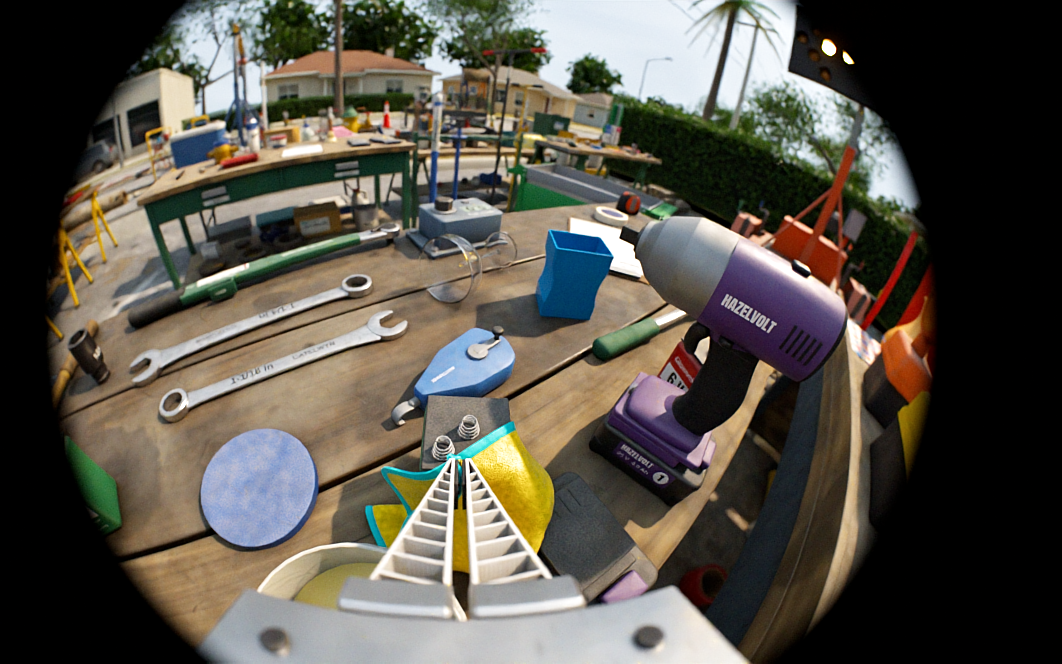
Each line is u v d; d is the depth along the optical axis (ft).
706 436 0.848
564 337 1.517
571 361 1.416
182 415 0.852
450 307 1.597
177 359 1.036
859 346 1.522
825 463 0.759
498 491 0.641
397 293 1.643
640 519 0.843
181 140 4.067
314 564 0.461
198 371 1.038
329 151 4.496
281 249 5.284
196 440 0.813
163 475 0.671
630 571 0.569
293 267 1.738
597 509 0.689
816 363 0.462
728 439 1.101
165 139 15.978
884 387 0.897
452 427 0.705
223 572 0.529
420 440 1.020
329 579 0.489
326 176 4.704
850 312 5.733
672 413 0.846
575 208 3.234
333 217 5.998
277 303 1.458
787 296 0.484
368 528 0.751
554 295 1.545
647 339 1.580
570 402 1.206
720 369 0.687
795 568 0.495
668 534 0.798
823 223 5.990
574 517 0.671
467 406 0.757
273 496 0.725
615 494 0.912
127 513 0.507
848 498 0.497
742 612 0.574
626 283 2.039
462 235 2.026
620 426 0.917
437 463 0.629
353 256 1.903
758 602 0.551
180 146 4.124
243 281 1.488
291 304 1.410
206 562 0.529
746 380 0.654
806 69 4.293
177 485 0.668
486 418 0.736
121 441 0.681
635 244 0.748
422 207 2.045
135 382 0.863
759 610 0.476
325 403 1.059
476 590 0.201
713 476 0.964
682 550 2.051
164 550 0.517
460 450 0.661
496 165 7.421
